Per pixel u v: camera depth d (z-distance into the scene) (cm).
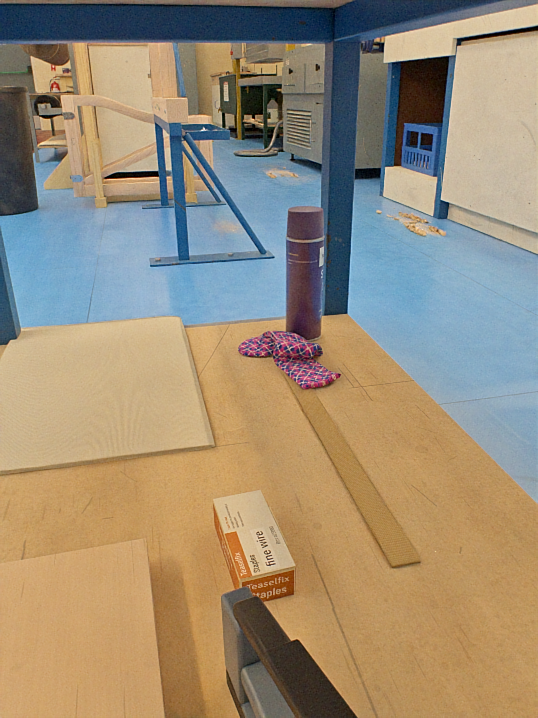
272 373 90.8
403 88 316.6
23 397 83.0
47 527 58.8
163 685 42.8
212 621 48.2
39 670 40.1
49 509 61.4
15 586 47.1
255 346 98.0
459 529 58.1
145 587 47.0
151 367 91.9
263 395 84.3
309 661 29.8
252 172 445.6
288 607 49.4
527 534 57.2
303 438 73.7
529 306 164.5
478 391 118.2
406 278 189.8
